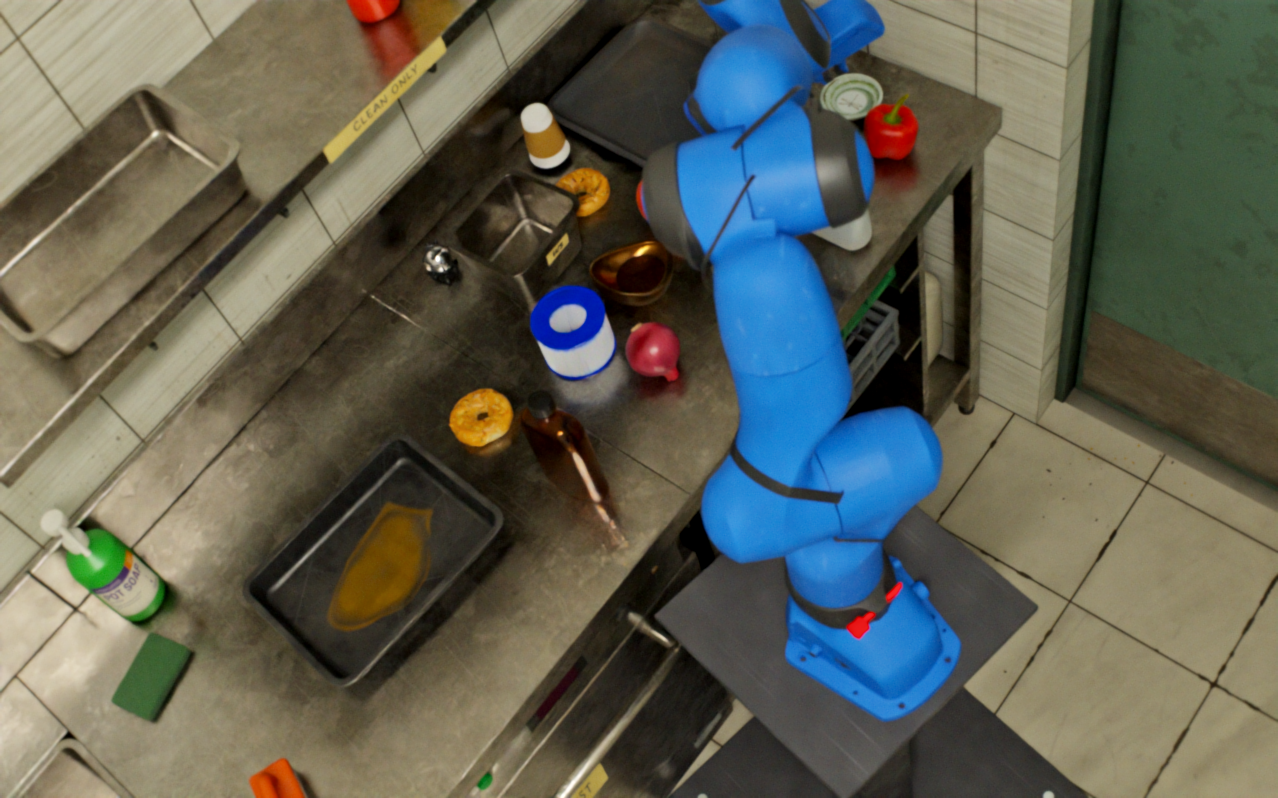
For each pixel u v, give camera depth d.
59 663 1.875
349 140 1.550
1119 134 2.114
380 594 1.828
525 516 1.853
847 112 2.106
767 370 1.264
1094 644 2.494
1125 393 2.654
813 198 1.239
